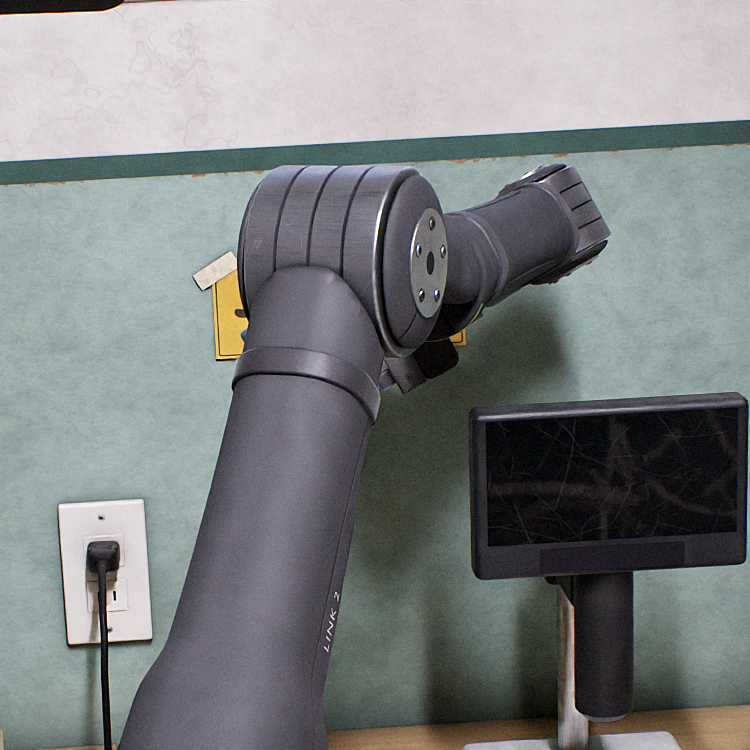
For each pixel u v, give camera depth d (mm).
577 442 1424
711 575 1745
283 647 1035
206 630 1039
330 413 1081
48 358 1676
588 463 1429
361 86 1630
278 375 1090
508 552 1443
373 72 1628
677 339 1691
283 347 1094
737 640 1761
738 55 1635
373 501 1717
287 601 1043
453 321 1280
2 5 747
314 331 1094
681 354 1695
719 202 1664
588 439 1424
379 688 1760
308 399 1081
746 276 1680
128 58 1618
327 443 1077
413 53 1625
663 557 1448
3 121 1627
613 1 1620
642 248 1671
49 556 1719
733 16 1627
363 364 1101
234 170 1642
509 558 1445
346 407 1088
